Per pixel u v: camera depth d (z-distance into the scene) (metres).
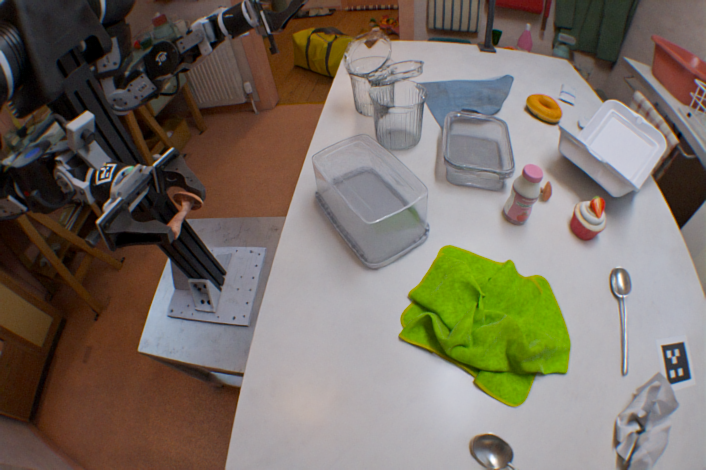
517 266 0.462
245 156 1.843
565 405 0.333
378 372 0.398
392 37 2.795
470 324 0.384
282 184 1.660
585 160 0.471
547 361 0.364
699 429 0.240
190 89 1.934
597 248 0.460
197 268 0.662
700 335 0.326
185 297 0.763
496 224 0.511
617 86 1.296
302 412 0.376
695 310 0.353
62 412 0.993
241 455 0.344
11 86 0.189
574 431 0.309
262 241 0.853
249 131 2.001
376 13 3.406
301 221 0.555
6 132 0.995
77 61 0.286
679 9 0.611
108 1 0.286
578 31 1.166
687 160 0.818
